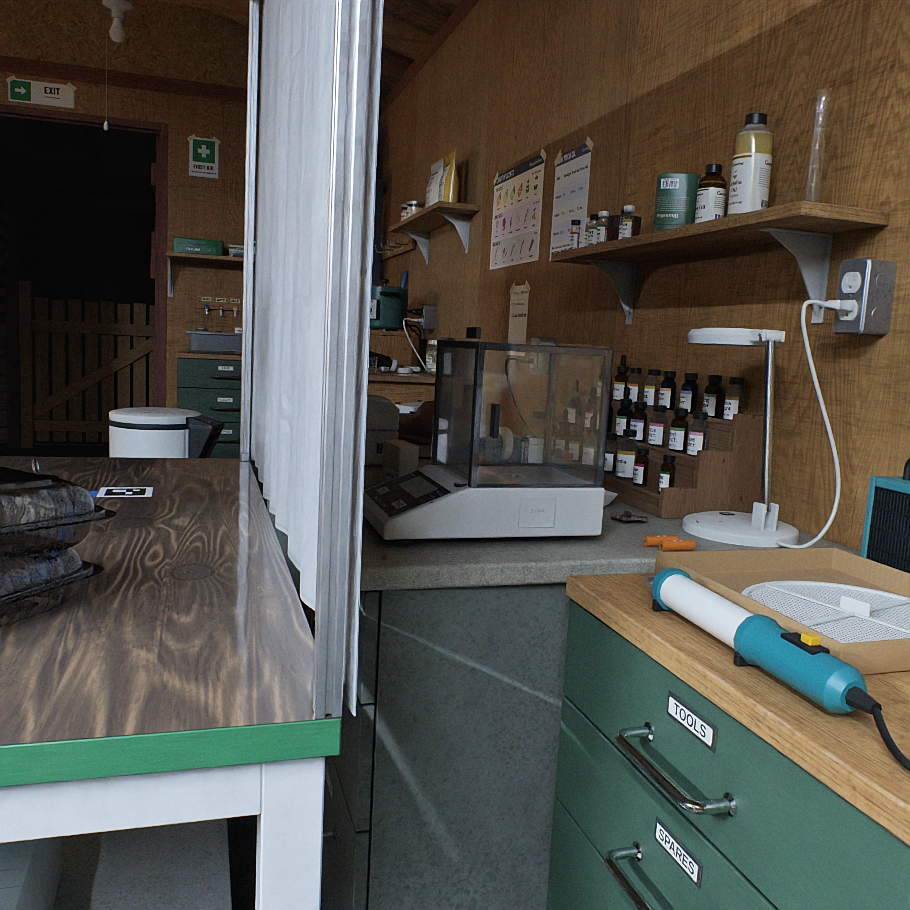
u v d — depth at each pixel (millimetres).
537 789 1090
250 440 1837
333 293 572
